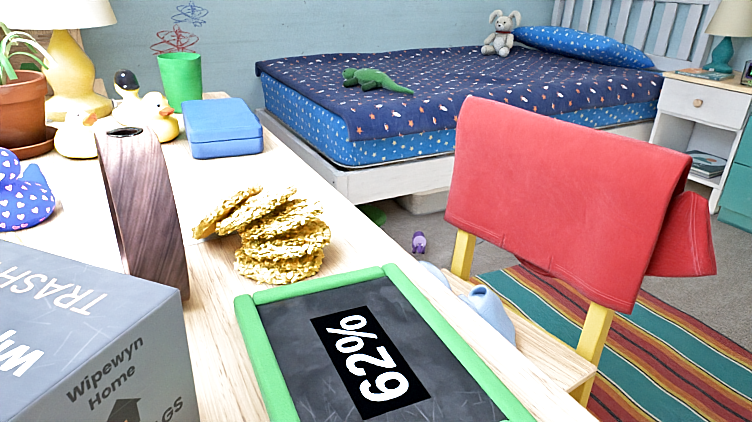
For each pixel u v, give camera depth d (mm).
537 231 879
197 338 415
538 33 2798
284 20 2531
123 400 258
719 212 2230
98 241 549
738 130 2136
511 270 1809
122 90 915
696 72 2265
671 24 2623
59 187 675
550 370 816
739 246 2036
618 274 758
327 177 1893
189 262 518
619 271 756
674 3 2590
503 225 936
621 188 732
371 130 1735
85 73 935
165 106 827
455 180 1009
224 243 554
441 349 387
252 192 525
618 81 2297
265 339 387
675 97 2323
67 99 939
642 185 709
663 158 695
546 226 862
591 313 826
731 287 1770
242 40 2476
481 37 3125
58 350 238
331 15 2632
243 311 416
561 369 819
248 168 751
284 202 532
